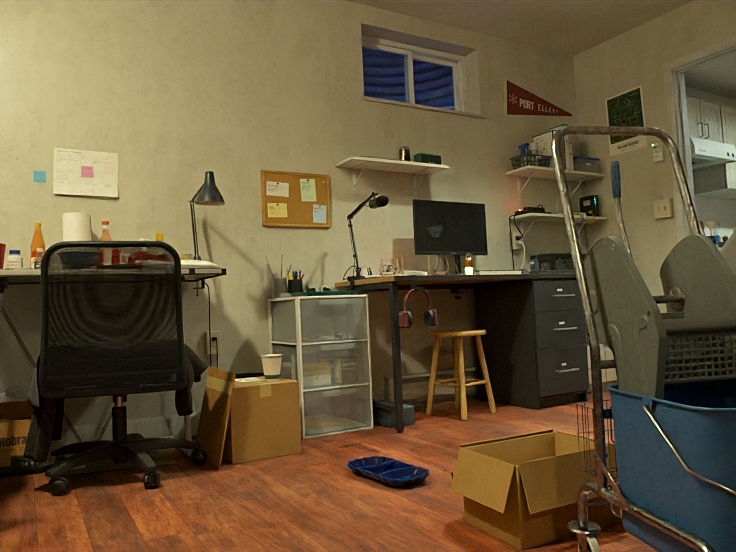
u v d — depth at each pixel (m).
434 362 3.270
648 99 3.997
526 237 4.163
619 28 4.078
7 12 2.680
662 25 3.896
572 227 1.357
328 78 3.482
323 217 3.387
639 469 1.157
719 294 1.259
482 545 1.477
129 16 2.950
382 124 3.643
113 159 2.867
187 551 1.511
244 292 3.142
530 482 1.438
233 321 3.102
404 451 2.480
